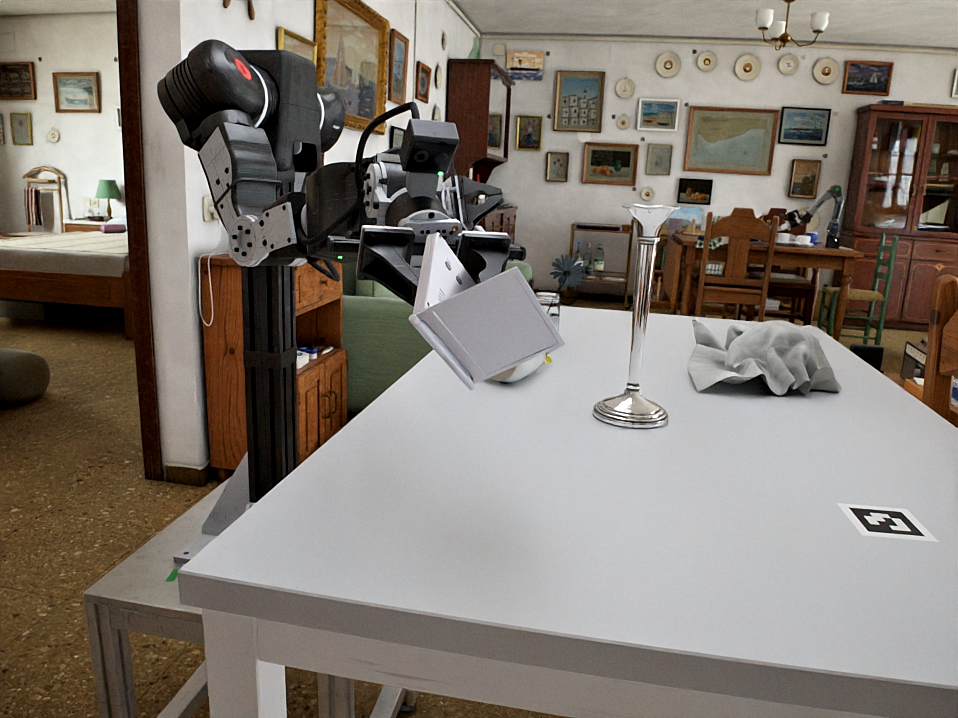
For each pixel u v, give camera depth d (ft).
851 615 1.507
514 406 2.857
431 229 1.993
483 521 1.876
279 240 2.494
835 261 15.596
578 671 1.426
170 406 7.914
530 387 3.134
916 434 2.726
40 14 20.507
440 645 1.475
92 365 12.710
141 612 3.279
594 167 21.806
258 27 8.416
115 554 6.523
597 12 18.250
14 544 6.571
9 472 8.115
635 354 2.711
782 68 20.205
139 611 3.269
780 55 20.164
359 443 2.383
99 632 3.366
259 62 3.132
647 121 21.226
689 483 2.178
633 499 2.049
